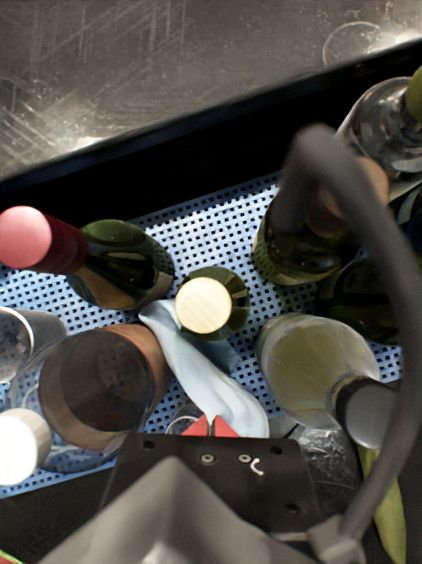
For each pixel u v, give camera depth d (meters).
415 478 0.506
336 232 0.240
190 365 0.343
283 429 0.516
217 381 0.344
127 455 0.211
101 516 0.113
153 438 0.227
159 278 0.407
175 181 0.532
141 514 0.097
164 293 0.481
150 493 0.102
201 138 0.481
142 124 0.373
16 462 0.193
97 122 0.375
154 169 0.530
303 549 0.164
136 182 0.535
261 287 0.514
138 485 0.112
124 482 0.191
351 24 0.366
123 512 0.105
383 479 0.113
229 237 0.518
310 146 0.065
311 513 0.175
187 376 0.330
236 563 0.096
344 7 0.367
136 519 0.097
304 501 0.183
